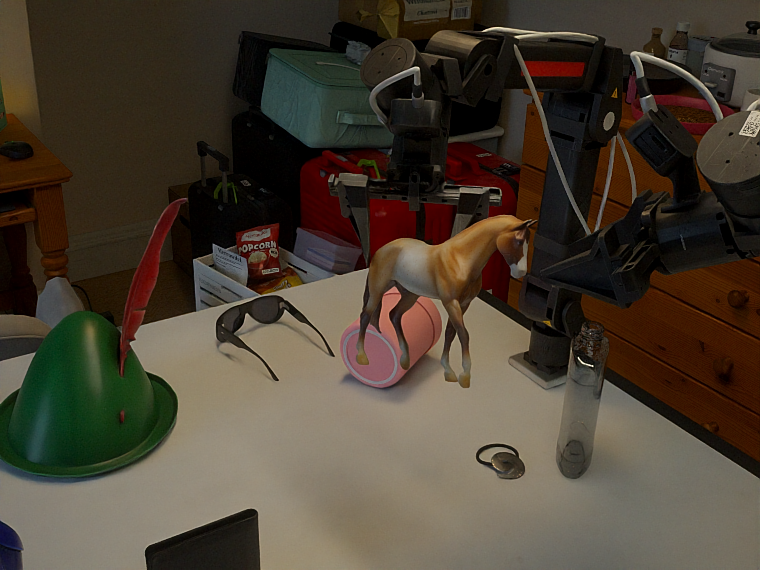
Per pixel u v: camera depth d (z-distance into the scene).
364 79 0.920
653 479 1.125
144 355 1.349
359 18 2.751
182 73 3.310
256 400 1.254
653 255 0.720
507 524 1.046
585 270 0.747
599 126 1.143
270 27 3.431
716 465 1.153
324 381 1.301
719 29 2.388
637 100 2.112
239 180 2.836
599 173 2.174
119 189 3.348
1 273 2.841
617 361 2.268
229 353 1.361
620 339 2.246
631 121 2.053
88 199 3.297
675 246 0.715
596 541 1.024
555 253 1.225
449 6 2.820
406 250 0.868
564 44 1.109
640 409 1.261
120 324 3.092
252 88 2.884
